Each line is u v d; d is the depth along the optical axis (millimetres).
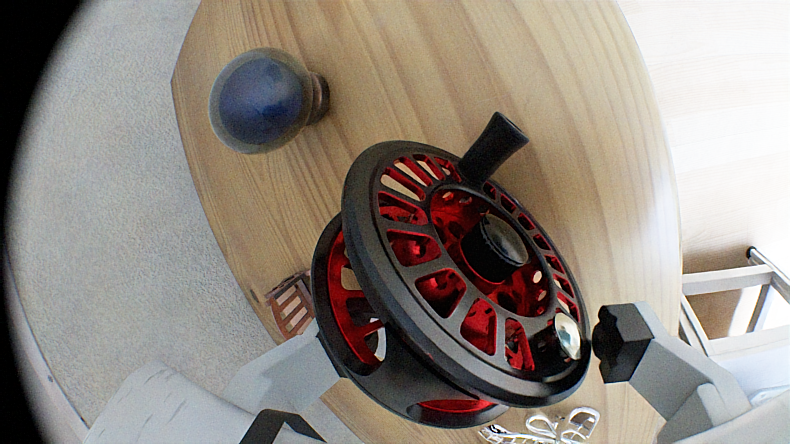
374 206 51
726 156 373
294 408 53
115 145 129
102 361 97
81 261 91
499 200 97
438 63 101
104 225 125
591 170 101
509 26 83
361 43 106
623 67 75
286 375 56
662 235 99
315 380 64
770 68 199
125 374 122
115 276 137
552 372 53
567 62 83
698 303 546
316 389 64
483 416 66
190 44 143
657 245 102
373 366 52
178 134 221
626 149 91
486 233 68
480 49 92
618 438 170
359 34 103
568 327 51
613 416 159
